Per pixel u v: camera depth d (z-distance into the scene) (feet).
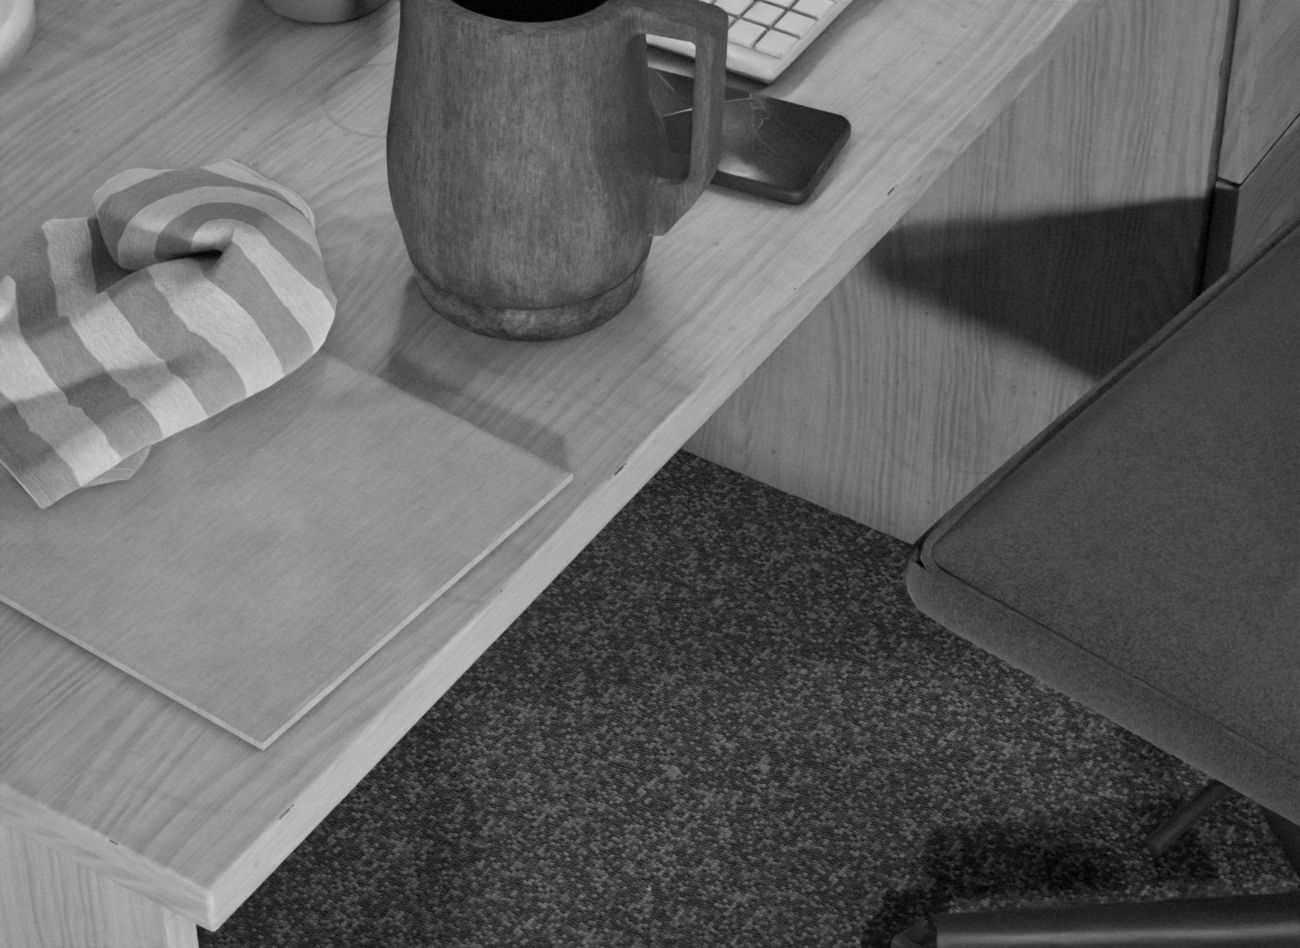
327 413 5.182
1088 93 7.493
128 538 4.970
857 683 8.239
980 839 7.860
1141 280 7.712
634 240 5.263
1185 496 6.400
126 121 5.773
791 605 8.441
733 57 5.850
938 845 7.846
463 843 7.843
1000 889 7.745
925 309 8.127
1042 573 6.308
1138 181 7.556
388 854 7.815
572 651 8.316
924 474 8.442
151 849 4.536
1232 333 6.813
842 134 5.708
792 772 8.017
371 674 4.787
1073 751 8.071
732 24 5.914
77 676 4.779
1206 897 7.255
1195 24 7.228
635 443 5.158
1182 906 7.218
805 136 5.698
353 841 7.845
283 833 4.597
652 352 5.320
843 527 8.655
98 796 4.607
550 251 5.176
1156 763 8.042
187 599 4.875
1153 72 7.362
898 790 7.975
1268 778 5.989
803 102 5.824
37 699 4.744
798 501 8.728
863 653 8.316
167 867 4.513
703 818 7.906
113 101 5.817
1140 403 6.645
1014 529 6.390
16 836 4.705
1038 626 6.239
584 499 5.063
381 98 5.825
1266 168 7.578
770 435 8.663
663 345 5.333
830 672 8.267
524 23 4.978
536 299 5.254
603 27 5.010
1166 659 6.131
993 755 8.061
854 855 7.822
